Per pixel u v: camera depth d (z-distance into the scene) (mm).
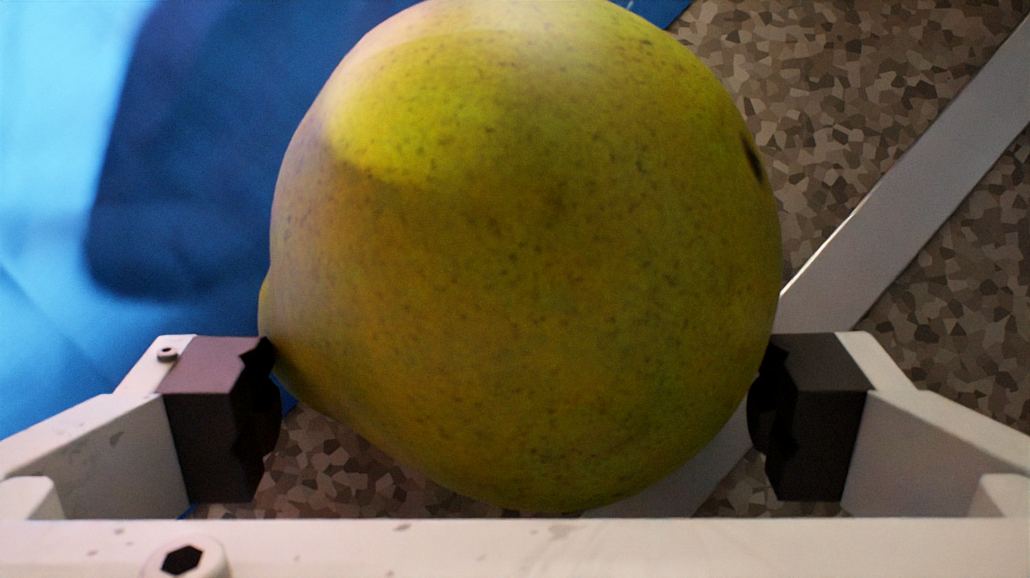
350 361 84
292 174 91
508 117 77
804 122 150
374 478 137
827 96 151
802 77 152
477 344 76
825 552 60
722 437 137
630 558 59
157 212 146
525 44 81
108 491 92
